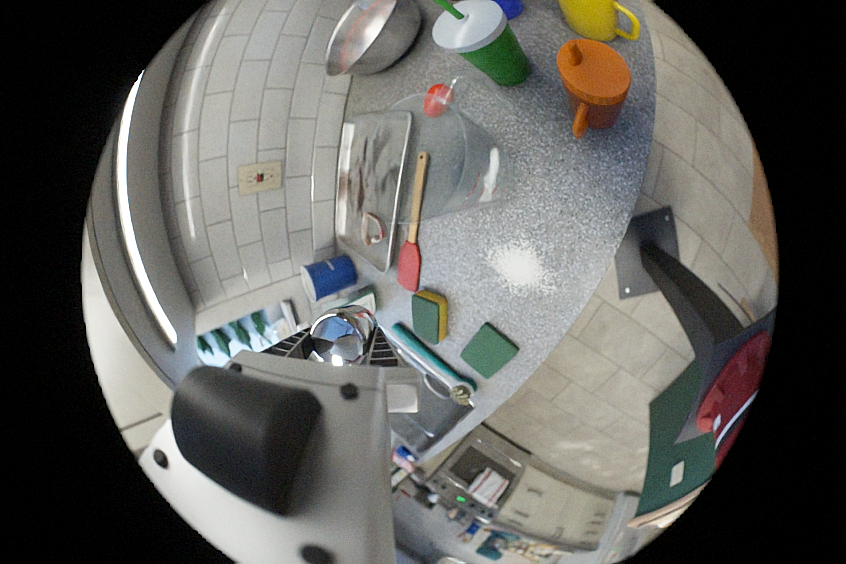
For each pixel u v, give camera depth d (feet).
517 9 0.346
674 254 1.733
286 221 1.523
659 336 2.108
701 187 1.018
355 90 1.225
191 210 0.770
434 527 3.316
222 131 0.711
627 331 2.607
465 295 1.150
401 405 0.280
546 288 0.838
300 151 1.307
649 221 1.974
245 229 1.235
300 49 0.730
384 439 0.177
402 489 4.164
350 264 1.855
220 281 1.183
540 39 0.424
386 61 0.777
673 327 1.871
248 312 1.508
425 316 1.261
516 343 1.014
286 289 1.792
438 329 1.239
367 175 1.397
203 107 0.468
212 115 0.570
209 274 1.070
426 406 2.437
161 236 0.529
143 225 0.297
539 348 0.929
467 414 1.461
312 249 1.869
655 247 1.863
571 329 3.417
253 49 0.459
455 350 1.333
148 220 0.348
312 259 1.919
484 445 5.031
